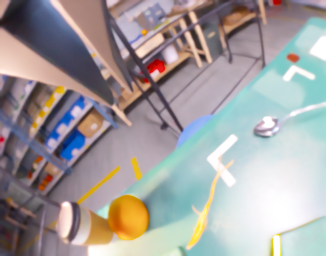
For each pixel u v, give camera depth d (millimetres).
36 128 1455
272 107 199
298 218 96
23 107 1473
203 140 244
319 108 138
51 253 1180
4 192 1833
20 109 1342
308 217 87
